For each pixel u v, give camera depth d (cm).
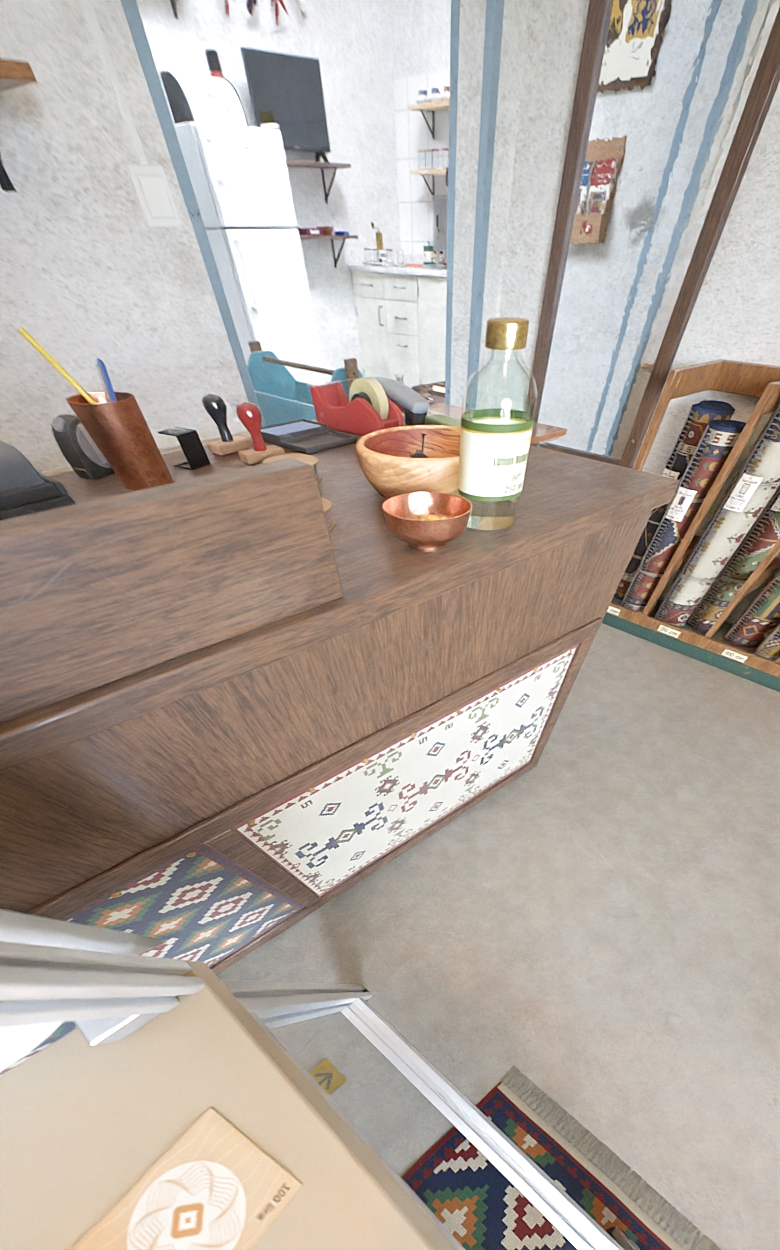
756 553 144.2
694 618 173.5
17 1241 21.2
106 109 82.9
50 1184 22.4
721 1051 91.6
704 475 131.8
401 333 363.3
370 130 304.9
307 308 312.6
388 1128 83.8
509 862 118.5
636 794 132.5
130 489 54.8
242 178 253.4
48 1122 23.9
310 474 29.9
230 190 254.0
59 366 46.5
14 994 15.7
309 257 333.1
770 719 152.4
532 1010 96.3
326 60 273.1
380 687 52.9
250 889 73.1
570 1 101.2
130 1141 23.5
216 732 42.1
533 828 125.1
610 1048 91.9
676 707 156.1
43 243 89.3
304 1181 22.5
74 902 46.8
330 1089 87.6
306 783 57.5
